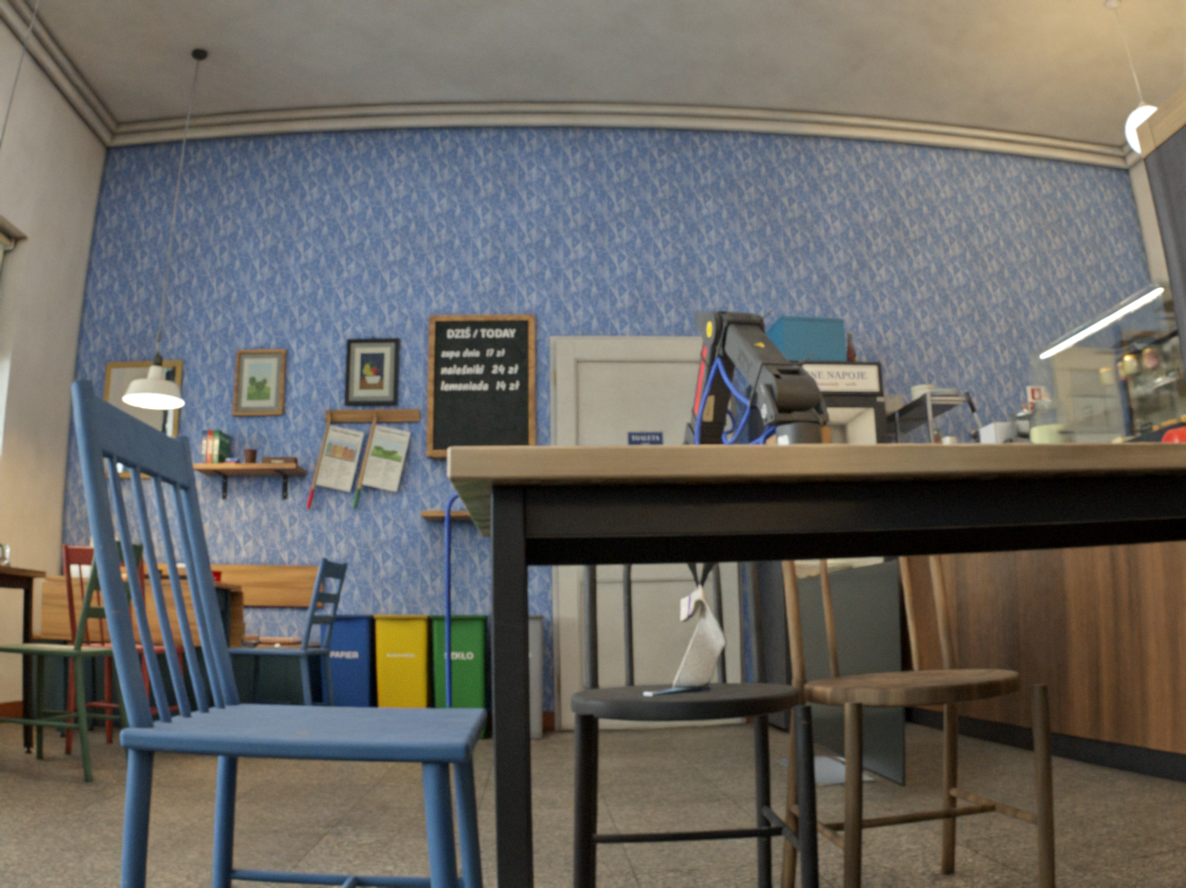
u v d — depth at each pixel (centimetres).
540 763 367.6
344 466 495.7
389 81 505.7
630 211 537.1
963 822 222.6
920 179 554.8
